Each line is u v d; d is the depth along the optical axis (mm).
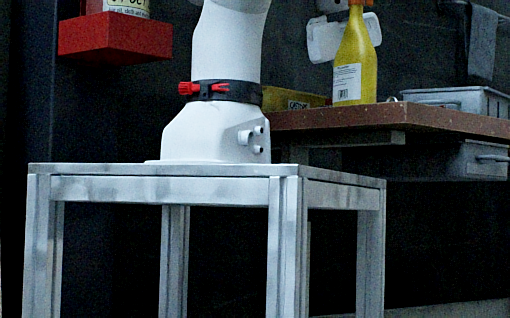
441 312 2318
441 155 1776
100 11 1527
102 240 1641
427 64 2685
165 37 1564
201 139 1313
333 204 1291
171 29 1575
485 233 2905
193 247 2001
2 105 1669
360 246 1533
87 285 1615
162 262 1678
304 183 1171
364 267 1529
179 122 1344
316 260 2301
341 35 1872
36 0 1624
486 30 2782
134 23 1516
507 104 2058
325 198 1257
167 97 1956
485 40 2777
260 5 1396
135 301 1882
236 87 1385
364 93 1722
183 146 1320
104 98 1651
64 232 1583
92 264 1624
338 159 2374
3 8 1675
